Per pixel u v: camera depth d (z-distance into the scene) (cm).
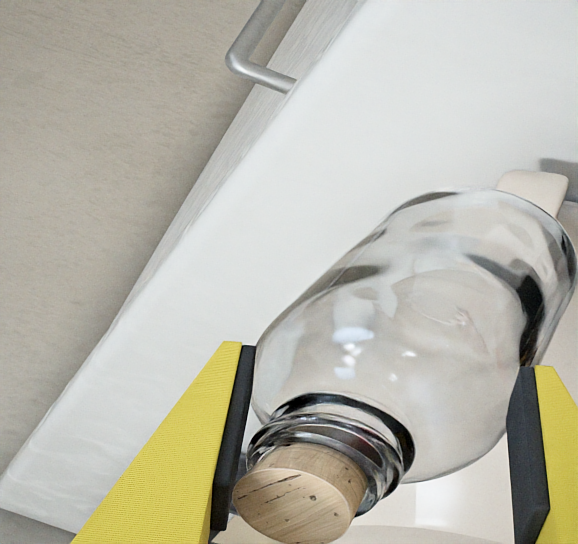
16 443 95.7
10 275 104.5
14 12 122.2
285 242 48.1
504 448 32.4
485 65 36.7
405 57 37.3
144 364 61.1
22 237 107.1
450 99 38.5
